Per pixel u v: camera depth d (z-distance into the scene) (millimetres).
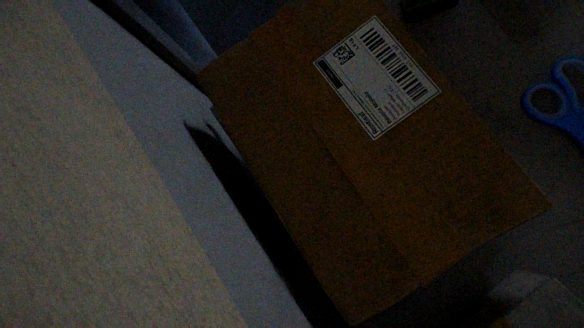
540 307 368
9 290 130
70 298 149
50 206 171
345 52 417
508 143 484
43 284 143
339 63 417
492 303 421
